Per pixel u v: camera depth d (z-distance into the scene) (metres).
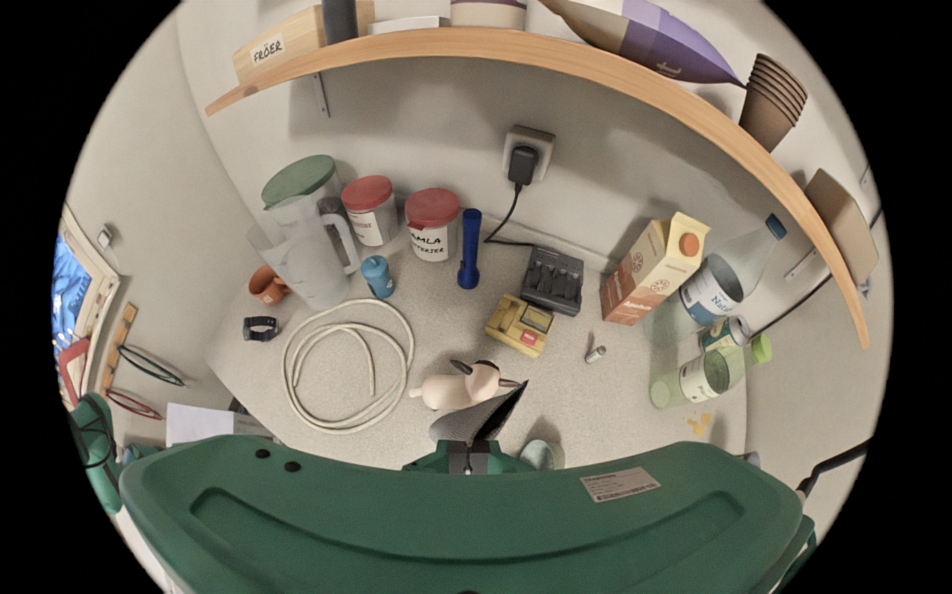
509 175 0.322
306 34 0.115
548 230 0.459
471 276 0.408
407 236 0.491
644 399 0.346
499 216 0.476
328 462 0.065
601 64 0.083
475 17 0.112
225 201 0.694
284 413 0.305
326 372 0.347
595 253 0.444
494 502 0.054
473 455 0.101
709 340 0.363
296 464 0.057
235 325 0.368
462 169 0.412
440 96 0.301
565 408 0.340
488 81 0.262
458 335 0.392
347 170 0.494
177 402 0.579
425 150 0.399
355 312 0.401
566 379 0.363
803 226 0.066
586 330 0.406
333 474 0.059
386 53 0.109
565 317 0.417
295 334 0.373
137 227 0.292
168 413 0.324
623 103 0.219
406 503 0.052
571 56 0.086
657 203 0.313
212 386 0.822
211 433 0.346
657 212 0.325
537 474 0.068
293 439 0.288
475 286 0.433
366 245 0.466
